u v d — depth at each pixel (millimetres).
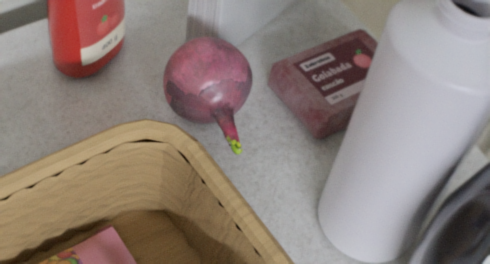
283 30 632
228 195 415
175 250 489
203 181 449
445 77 331
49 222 464
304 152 549
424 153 377
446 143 367
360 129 409
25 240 462
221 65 507
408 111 360
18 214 441
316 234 506
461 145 371
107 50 574
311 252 497
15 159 533
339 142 557
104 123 557
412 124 364
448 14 326
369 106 391
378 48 372
